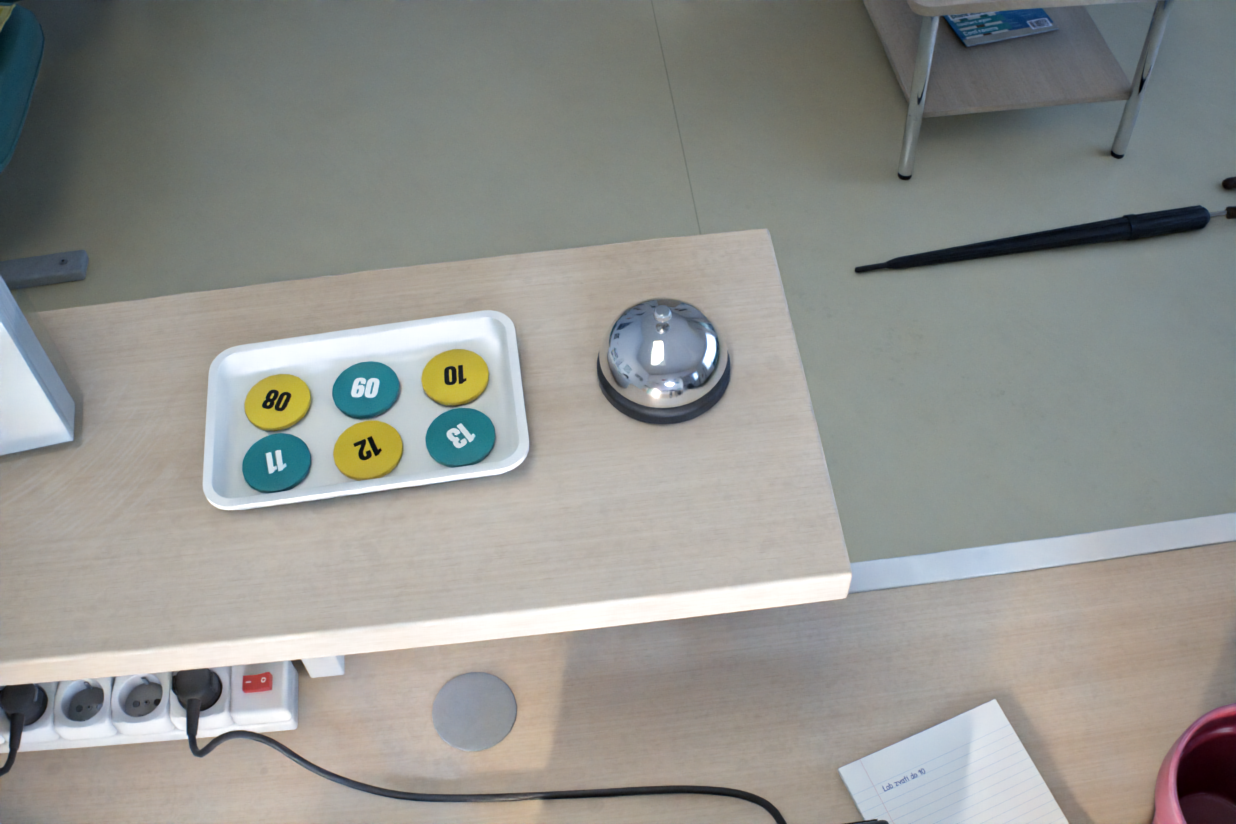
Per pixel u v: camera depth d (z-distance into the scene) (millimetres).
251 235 2470
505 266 898
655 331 793
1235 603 1105
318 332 870
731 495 781
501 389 831
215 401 811
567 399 828
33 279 2400
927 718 1060
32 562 772
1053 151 2523
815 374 2218
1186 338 2234
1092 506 2041
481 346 852
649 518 774
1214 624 1095
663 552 760
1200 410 2142
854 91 2644
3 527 788
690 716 1071
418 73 2733
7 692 1034
